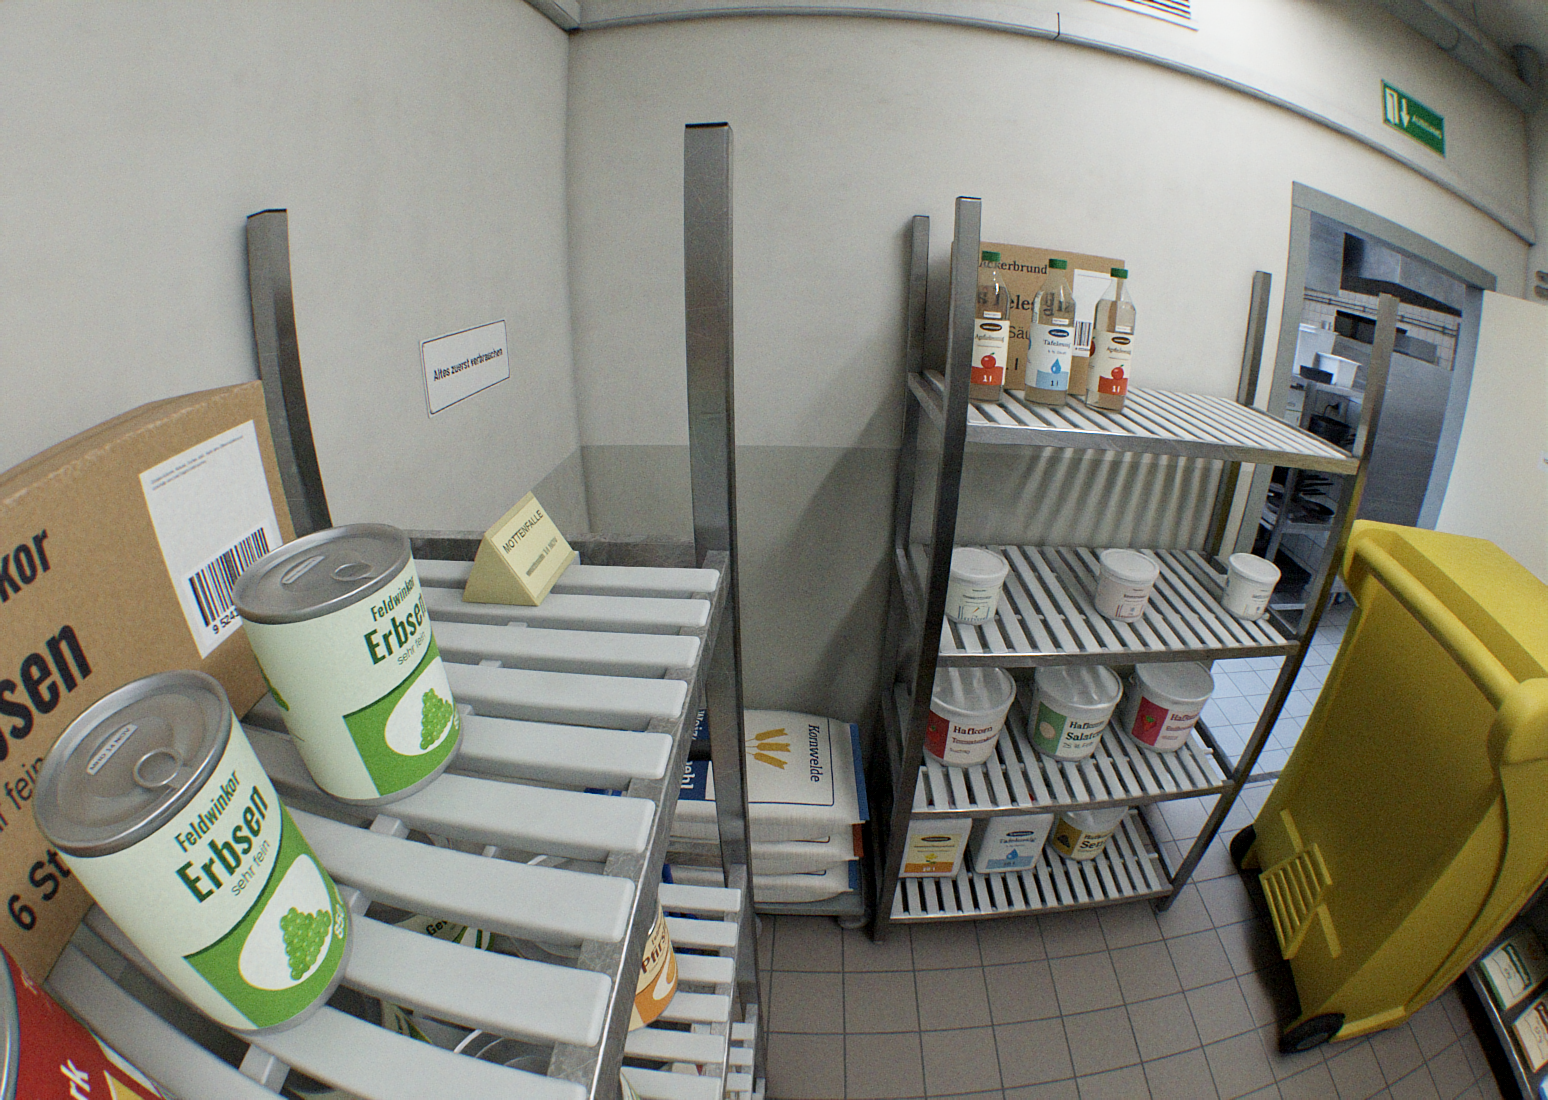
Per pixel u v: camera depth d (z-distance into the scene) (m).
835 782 1.545
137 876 0.104
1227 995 1.305
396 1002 0.185
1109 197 1.253
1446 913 0.789
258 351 0.484
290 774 0.278
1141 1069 1.162
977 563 1.269
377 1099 0.137
